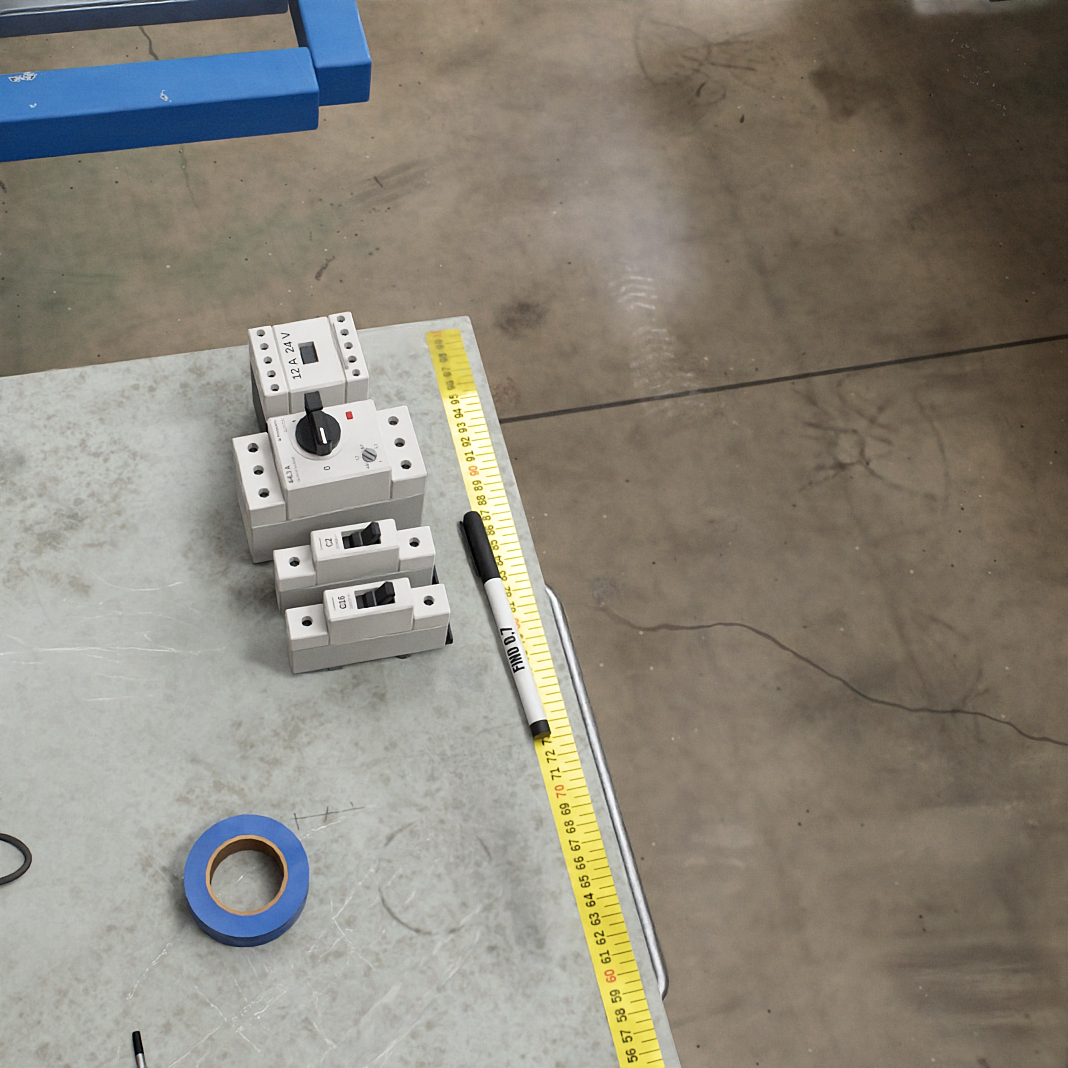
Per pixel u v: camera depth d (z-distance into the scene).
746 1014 1.731
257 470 0.879
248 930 0.807
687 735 1.872
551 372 2.082
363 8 2.330
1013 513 2.079
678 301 2.163
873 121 2.366
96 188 2.117
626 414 2.067
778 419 2.097
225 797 0.857
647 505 2.009
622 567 1.963
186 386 0.971
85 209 2.099
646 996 0.839
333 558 0.859
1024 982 1.791
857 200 2.290
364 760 0.877
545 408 2.055
